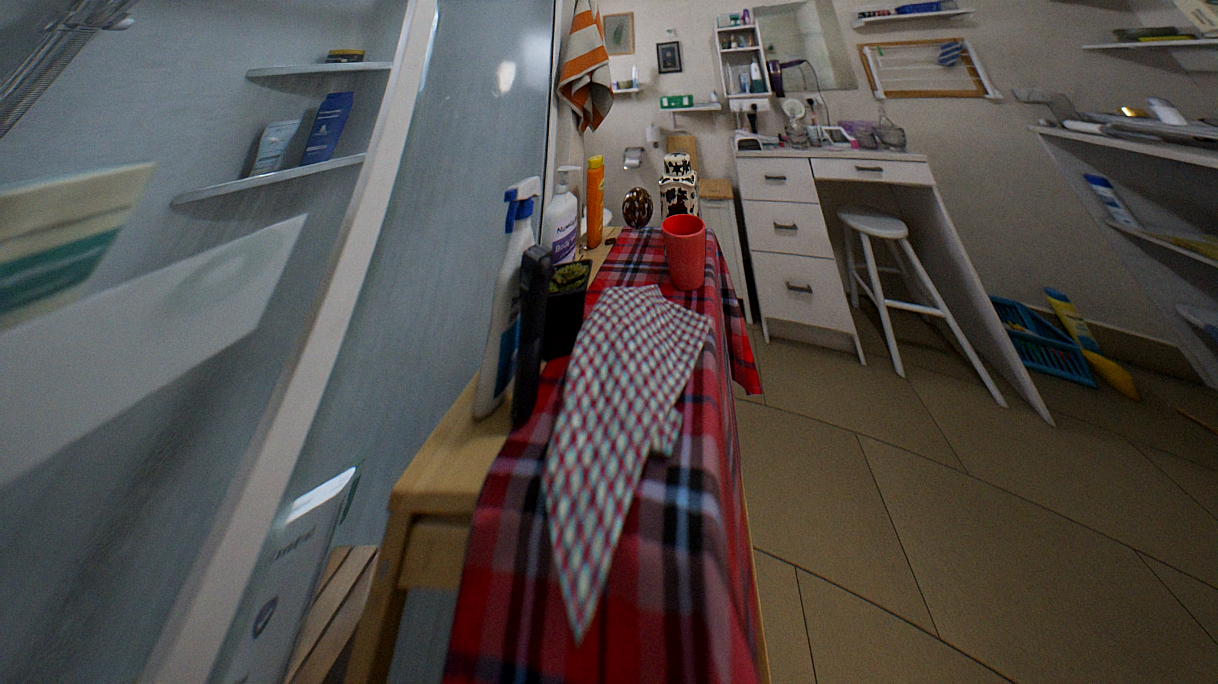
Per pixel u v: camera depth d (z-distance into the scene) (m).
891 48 2.009
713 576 0.335
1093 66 1.807
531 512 0.376
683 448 0.395
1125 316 1.571
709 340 0.509
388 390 0.824
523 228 0.537
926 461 1.125
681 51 2.327
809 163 1.585
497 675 0.358
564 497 0.369
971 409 1.269
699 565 0.340
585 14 1.023
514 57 1.028
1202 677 0.925
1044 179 1.710
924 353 1.436
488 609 0.368
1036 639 0.909
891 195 1.795
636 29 2.475
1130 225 1.579
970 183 1.750
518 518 0.377
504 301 0.485
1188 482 1.210
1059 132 1.641
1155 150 1.388
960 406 1.272
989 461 1.150
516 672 0.355
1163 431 1.324
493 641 0.363
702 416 0.419
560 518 0.363
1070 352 1.428
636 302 0.537
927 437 1.178
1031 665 0.883
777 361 1.367
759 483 1.055
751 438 1.143
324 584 0.626
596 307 0.523
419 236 0.916
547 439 0.419
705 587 0.336
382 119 0.478
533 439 0.422
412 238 0.920
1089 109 1.759
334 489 0.565
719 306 0.658
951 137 1.817
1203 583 1.037
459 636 0.370
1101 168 1.679
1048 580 0.978
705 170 2.039
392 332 0.859
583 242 0.823
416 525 0.414
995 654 0.884
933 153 1.812
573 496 0.370
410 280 0.886
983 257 1.671
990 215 1.705
